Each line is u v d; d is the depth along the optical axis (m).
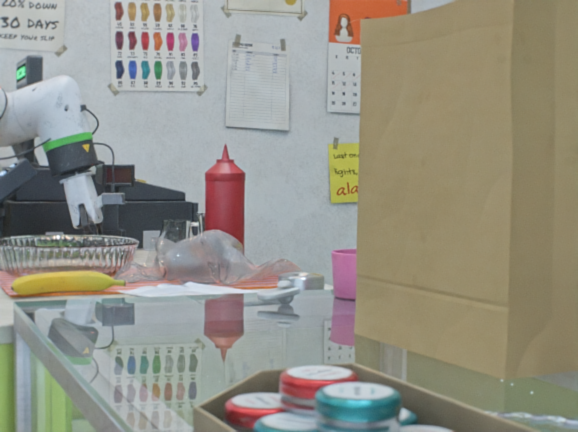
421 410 0.614
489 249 0.847
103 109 3.053
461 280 0.883
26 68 2.191
